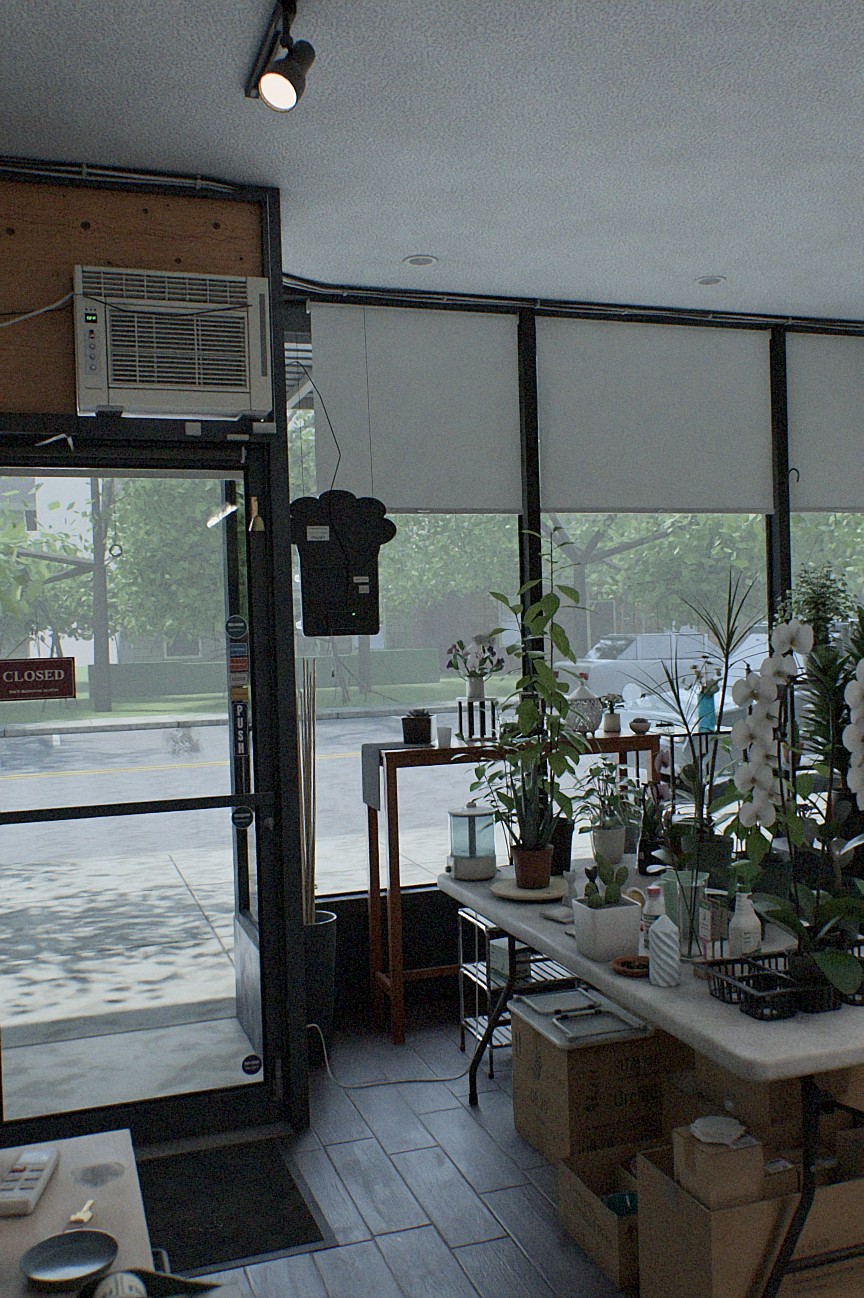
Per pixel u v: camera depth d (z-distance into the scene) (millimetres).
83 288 3312
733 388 5272
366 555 4625
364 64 2813
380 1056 4217
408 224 3936
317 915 4292
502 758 4462
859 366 5494
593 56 2808
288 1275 2799
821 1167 2623
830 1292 2420
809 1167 2329
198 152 3297
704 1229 2344
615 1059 3275
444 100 3018
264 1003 3647
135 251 3469
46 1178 1479
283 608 3592
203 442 3536
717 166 3513
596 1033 3229
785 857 3189
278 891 3629
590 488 5044
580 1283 2728
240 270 3571
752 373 5304
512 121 3156
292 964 3611
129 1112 3503
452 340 4833
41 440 3279
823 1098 2534
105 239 3441
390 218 3874
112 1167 1527
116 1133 1633
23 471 3351
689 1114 3075
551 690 3717
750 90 3014
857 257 4448
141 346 3375
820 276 4682
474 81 2918
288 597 3597
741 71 2908
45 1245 1309
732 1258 2338
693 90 3004
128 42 2676
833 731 2445
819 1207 2409
